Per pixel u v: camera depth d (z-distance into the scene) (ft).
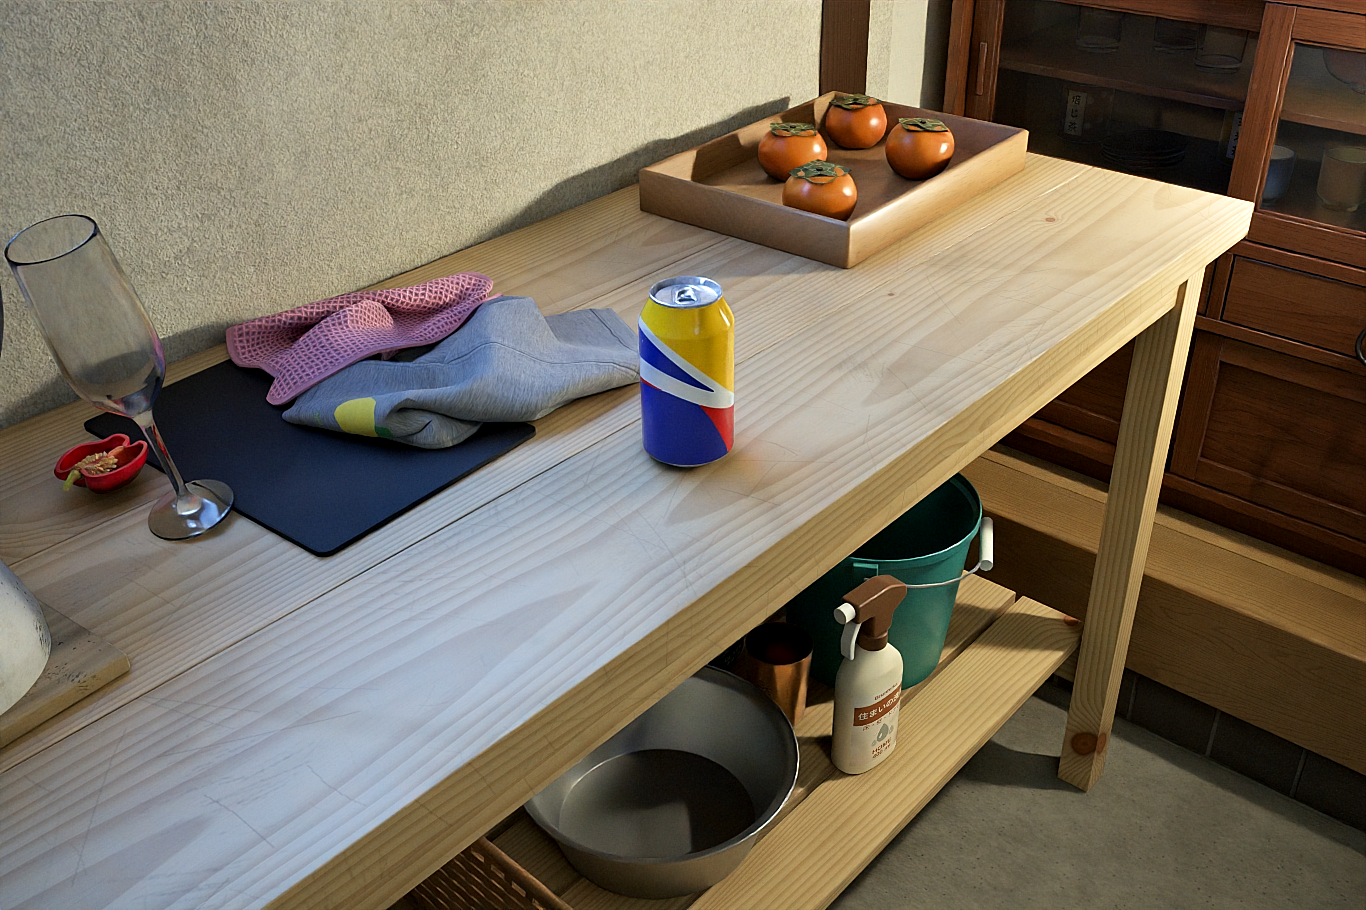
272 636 2.578
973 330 3.698
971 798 5.813
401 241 4.080
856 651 4.684
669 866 4.196
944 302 3.860
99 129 3.253
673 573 2.737
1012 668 5.367
